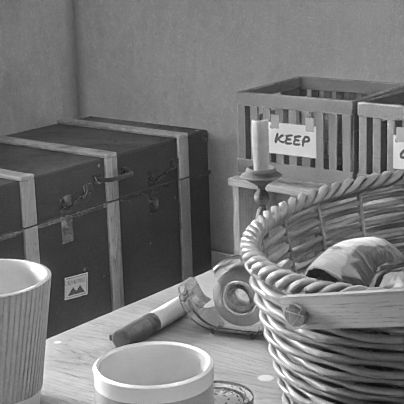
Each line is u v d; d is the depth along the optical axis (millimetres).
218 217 3562
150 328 1070
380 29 3067
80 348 1059
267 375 985
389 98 2824
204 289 1210
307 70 3239
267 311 812
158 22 3542
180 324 1111
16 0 3564
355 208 1017
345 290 730
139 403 731
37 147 3190
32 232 2860
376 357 744
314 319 737
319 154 2836
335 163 2814
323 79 3119
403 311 692
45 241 2913
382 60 3084
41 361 921
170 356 802
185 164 3300
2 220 2789
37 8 3636
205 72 3469
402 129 2672
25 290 881
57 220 2935
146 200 3200
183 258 3351
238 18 3349
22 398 910
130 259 3180
